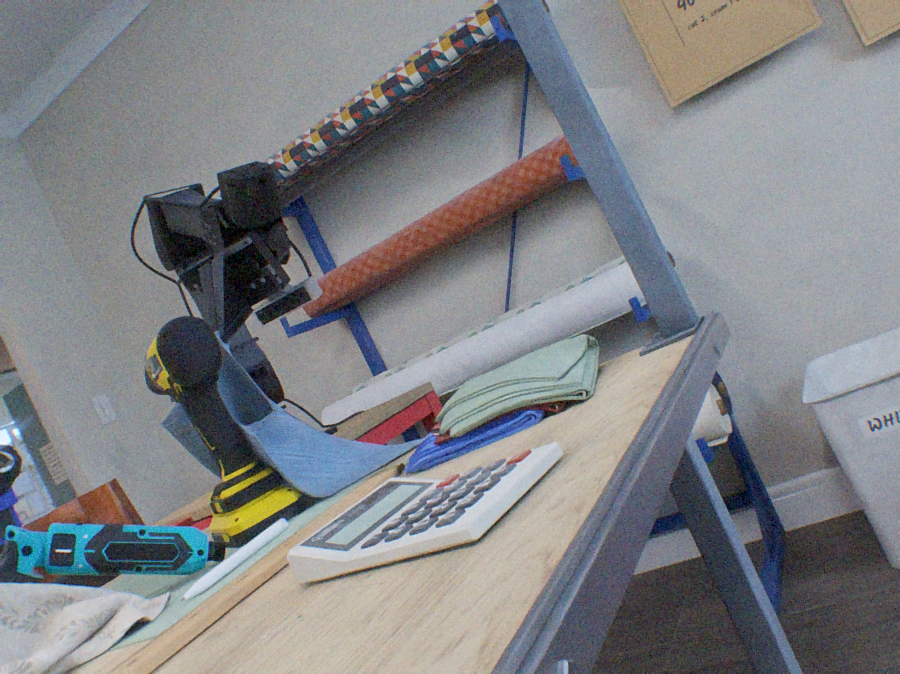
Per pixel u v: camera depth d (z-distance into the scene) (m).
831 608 1.706
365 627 0.320
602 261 2.266
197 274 0.869
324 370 2.778
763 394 2.150
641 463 0.356
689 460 0.649
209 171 2.808
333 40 2.481
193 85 2.757
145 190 2.960
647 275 0.663
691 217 2.132
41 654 0.497
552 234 2.313
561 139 2.065
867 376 1.954
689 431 0.442
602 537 0.288
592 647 0.246
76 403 2.965
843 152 1.934
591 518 0.299
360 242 2.600
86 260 3.183
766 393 2.146
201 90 2.746
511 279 2.399
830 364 1.992
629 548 0.303
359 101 2.113
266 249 0.870
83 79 2.980
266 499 0.718
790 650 0.669
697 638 1.872
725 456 2.233
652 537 2.368
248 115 2.683
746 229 2.077
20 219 3.074
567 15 2.154
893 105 1.862
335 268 2.491
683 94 2.006
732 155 2.051
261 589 0.489
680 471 0.654
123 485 2.993
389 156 2.486
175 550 0.640
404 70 2.036
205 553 0.650
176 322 0.694
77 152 3.076
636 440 0.379
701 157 2.086
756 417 2.172
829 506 2.120
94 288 3.198
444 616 0.289
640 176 2.167
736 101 2.017
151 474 3.121
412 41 2.368
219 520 0.740
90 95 2.981
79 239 3.175
